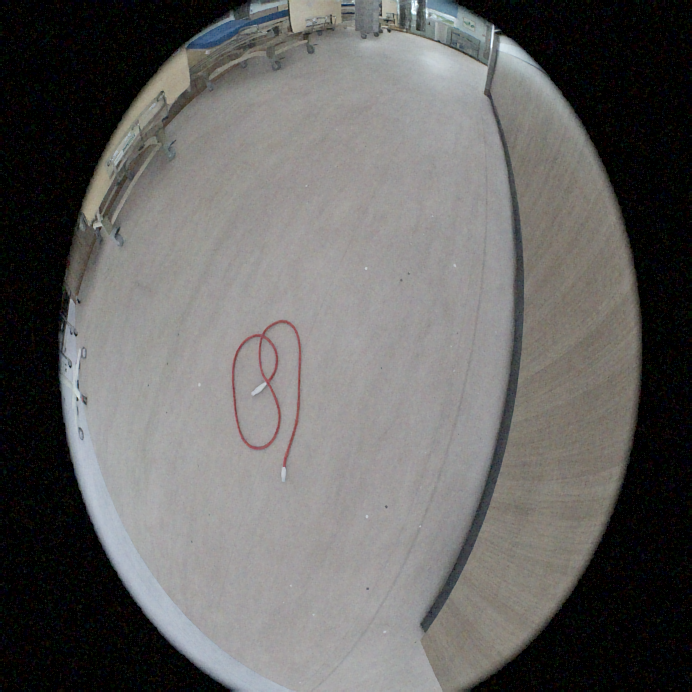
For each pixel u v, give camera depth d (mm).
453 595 367
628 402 72
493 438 581
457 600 338
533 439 366
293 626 436
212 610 414
